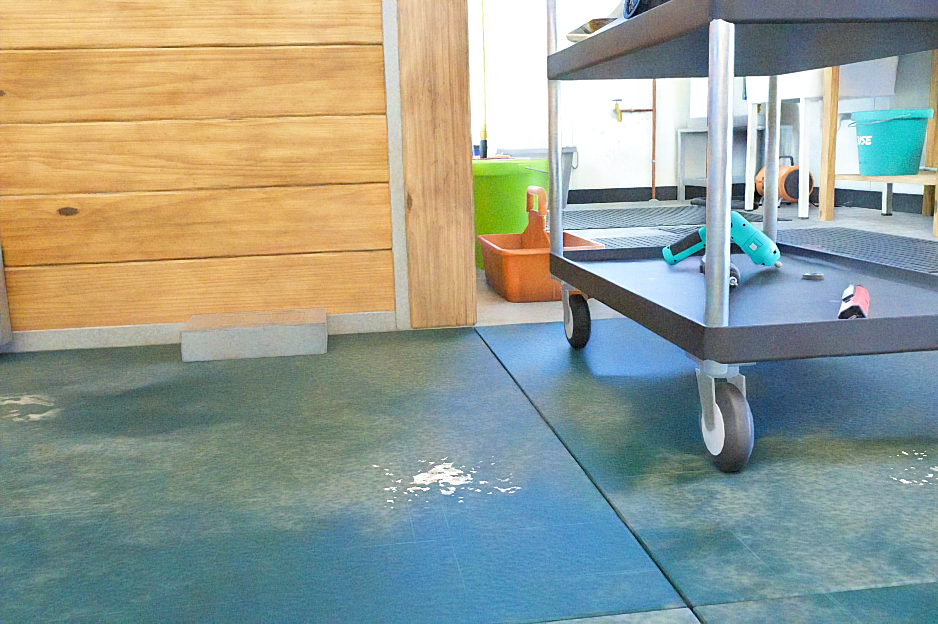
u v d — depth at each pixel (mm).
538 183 2711
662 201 5650
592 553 829
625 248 1711
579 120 5569
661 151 5677
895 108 4363
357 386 1441
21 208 1742
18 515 959
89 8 1696
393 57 1782
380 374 1514
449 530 888
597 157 5626
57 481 1056
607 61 1278
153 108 1744
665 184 5719
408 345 1730
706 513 911
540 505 943
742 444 975
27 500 1000
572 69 1448
